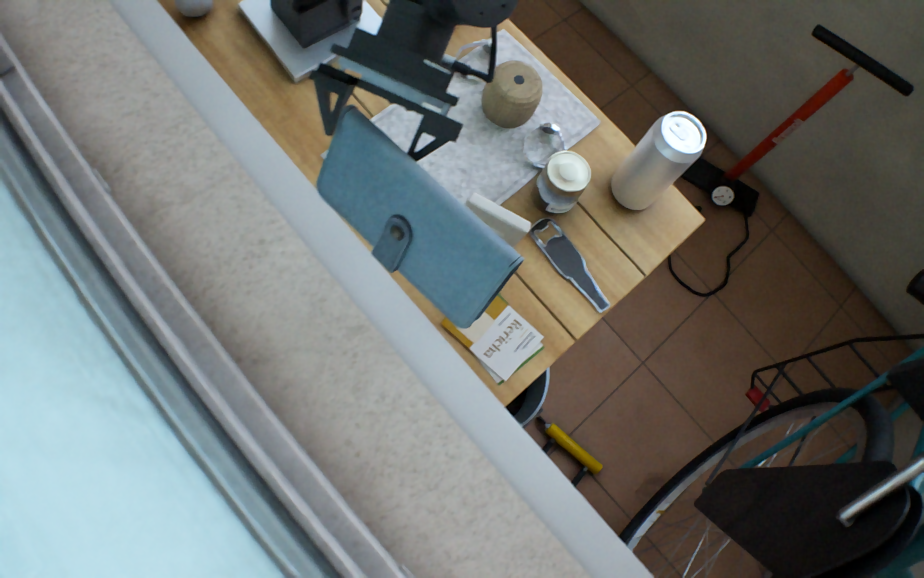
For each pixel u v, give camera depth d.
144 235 0.622
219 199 0.645
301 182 0.676
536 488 0.611
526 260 0.792
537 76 0.787
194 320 0.544
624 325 1.593
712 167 1.760
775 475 0.904
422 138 0.821
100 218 0.558
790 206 1.761
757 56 1.533
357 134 0.499
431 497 0.585
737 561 1.447
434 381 0.629
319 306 0.626
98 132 0.649
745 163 1.610
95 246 0.496
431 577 0.563
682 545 1.442
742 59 1.576
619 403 1.528
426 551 0.570
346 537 0.507
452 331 0.748
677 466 1.500
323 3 0.774
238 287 0.620
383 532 0.569
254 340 0.606
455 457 0.600
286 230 0.645
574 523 0.606
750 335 1.635
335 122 0.501
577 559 0.594
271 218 0.647
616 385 1.541
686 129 0.705
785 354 1.633
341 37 0.839
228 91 0.698
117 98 0.664
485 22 0.425
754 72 1.572
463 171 0.814
